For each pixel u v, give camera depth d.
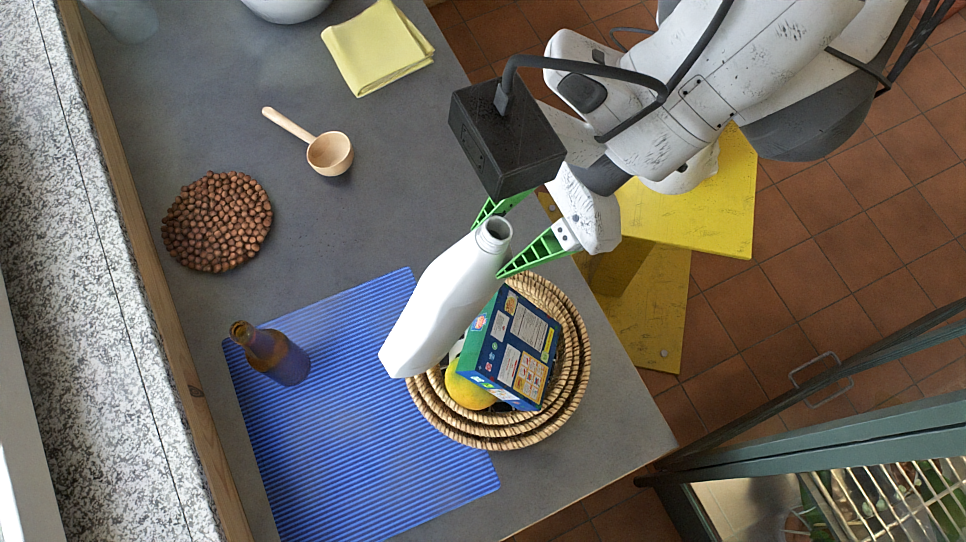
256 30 1.183
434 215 1.049
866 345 1.834
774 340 1.843
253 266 1.023
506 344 0.836
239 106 1.126
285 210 1.056
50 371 0.822
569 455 0.917
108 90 1.142
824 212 1.978
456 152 1.088
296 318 0.989
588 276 1.904
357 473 0.910
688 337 1.850
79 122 0.950
